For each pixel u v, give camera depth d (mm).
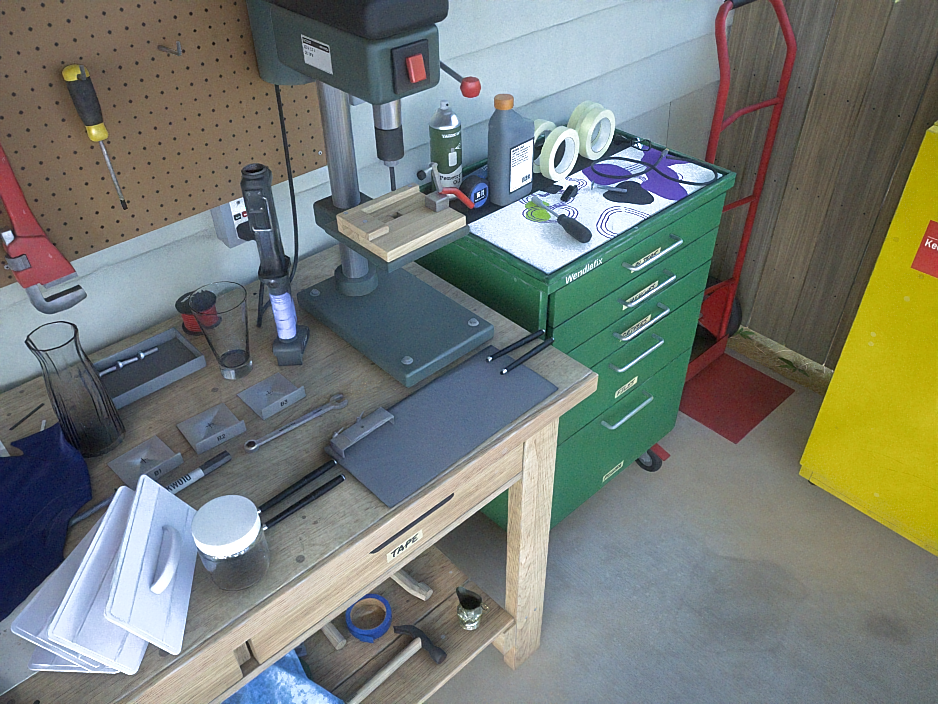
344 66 1051
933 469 1884
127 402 1242
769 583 2011
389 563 1211
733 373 2646
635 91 2161
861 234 2326
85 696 872
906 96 2064
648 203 1630
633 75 2125
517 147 1566
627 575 2035
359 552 1044
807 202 2411
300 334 1325
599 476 2000
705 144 2580
